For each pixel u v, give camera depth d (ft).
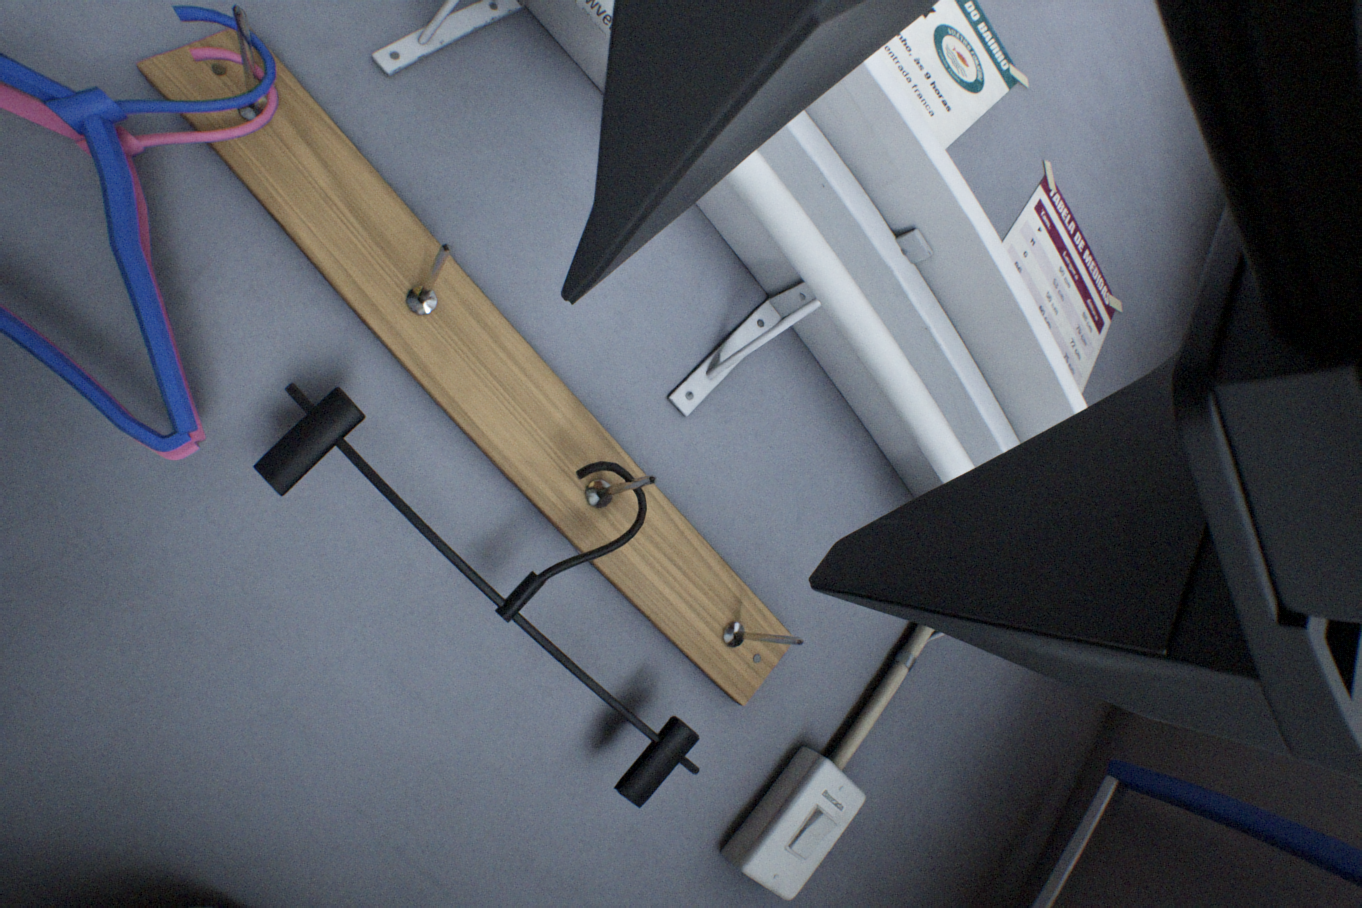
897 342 1.319
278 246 1.071
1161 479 0.259
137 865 0.910
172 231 0.975
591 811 1.333
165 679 0.946
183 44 0.986
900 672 1.718
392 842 1.121
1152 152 3.101
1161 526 0.241
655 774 1.218
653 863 1.398
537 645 1.299
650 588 1.379
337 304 1.129
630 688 1.395
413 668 1.175
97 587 0.903
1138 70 3.100
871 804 1.742
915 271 1.207
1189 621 0.204
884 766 1.768
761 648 1.511
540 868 1.267
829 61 0.191
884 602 0.339
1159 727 2.267
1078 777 2.368
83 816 0.882
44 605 0.869
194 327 0.995
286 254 1.079
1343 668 0.173
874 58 0.953
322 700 1.084
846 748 1.621
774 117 0.231
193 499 0.989
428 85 1.213
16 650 0.853
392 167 1.180
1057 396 1.193
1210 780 1.986
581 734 1.334
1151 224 2.986
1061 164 2.486
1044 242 2.321
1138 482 0.269
